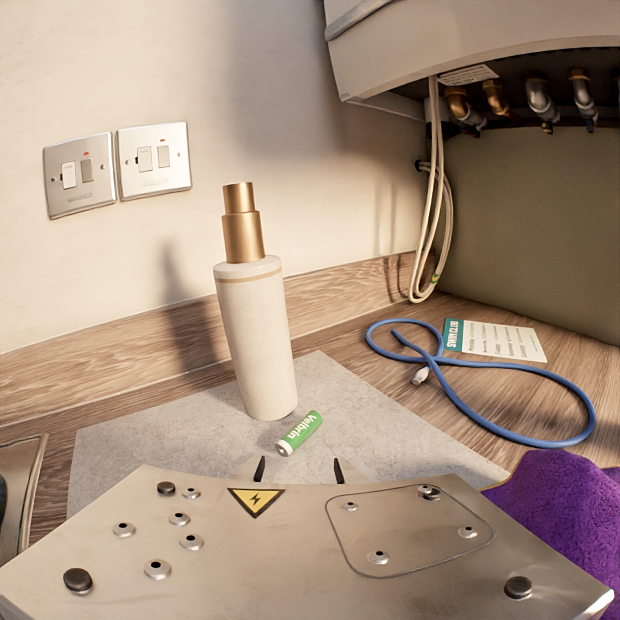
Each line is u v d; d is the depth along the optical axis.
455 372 0.296
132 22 0.177
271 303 0.214
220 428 0.238
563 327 0.351
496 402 0.238
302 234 0.397
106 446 0.202
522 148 0.331
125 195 0.250
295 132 0.346
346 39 0.249
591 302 0.302
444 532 0.053
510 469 0.163
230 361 0.358
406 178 0.480
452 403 0.249
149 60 0.213
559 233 0.325
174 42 0.218
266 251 0.374
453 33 0.163
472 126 0.359
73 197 0.216
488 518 0.055
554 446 0.164
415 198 0.505
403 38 0.201
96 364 0.264
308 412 0.257
